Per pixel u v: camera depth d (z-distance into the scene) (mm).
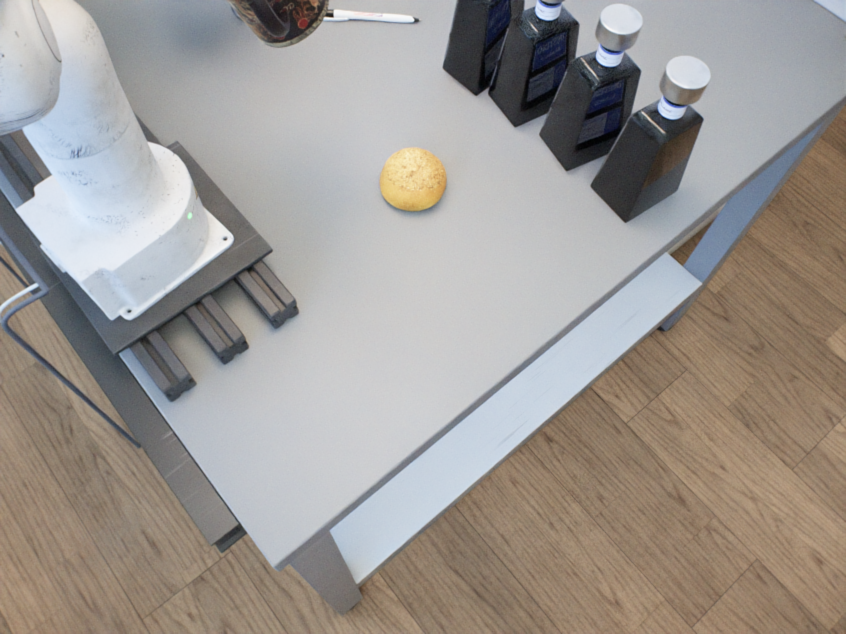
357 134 834
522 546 1387
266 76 871
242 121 839
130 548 1367
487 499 1426
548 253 768
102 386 692
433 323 728
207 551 1369
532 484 1441
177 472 657
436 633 1314
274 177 804
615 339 1327
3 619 1306
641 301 1364
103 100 523
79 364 1532
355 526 1166
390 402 689
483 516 1411
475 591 1348
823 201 1772
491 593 1348
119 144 563
